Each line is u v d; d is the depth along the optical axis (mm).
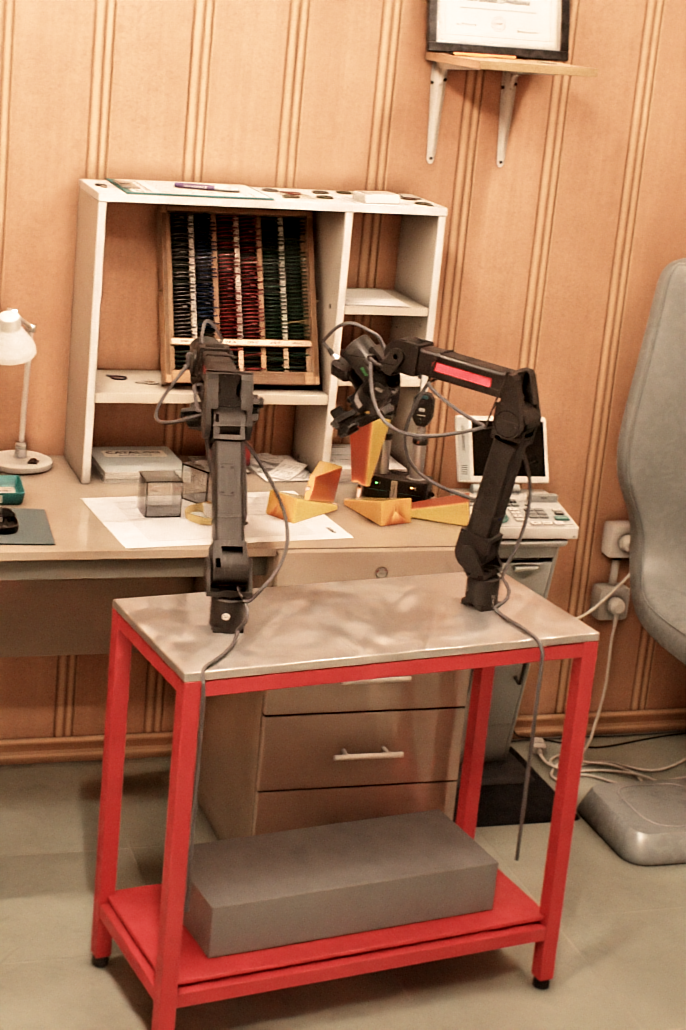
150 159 3799
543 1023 3195
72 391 3808
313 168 3907
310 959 3072
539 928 3261
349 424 3316
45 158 3735
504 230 4073
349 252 3735
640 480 4076
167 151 3805
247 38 3791
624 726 4501
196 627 3005
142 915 3164
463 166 4005
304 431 3964
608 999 3290
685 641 3814
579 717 3169
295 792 3510
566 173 4081
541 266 4123
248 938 3064
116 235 3820
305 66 3843
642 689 4504
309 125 3879
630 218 4156
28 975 3213
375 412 3322
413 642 3018
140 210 3821
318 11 3820
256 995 3209
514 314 4135
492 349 4142
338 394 4061
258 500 3681
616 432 4292
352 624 3079
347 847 3266
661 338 4028
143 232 3835
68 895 3500
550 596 4357
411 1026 3152
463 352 4123
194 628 2999
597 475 4307
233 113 3824
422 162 3975
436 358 3167
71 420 3816
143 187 3661
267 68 3820
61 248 3794
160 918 2932
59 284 3812
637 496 4091
